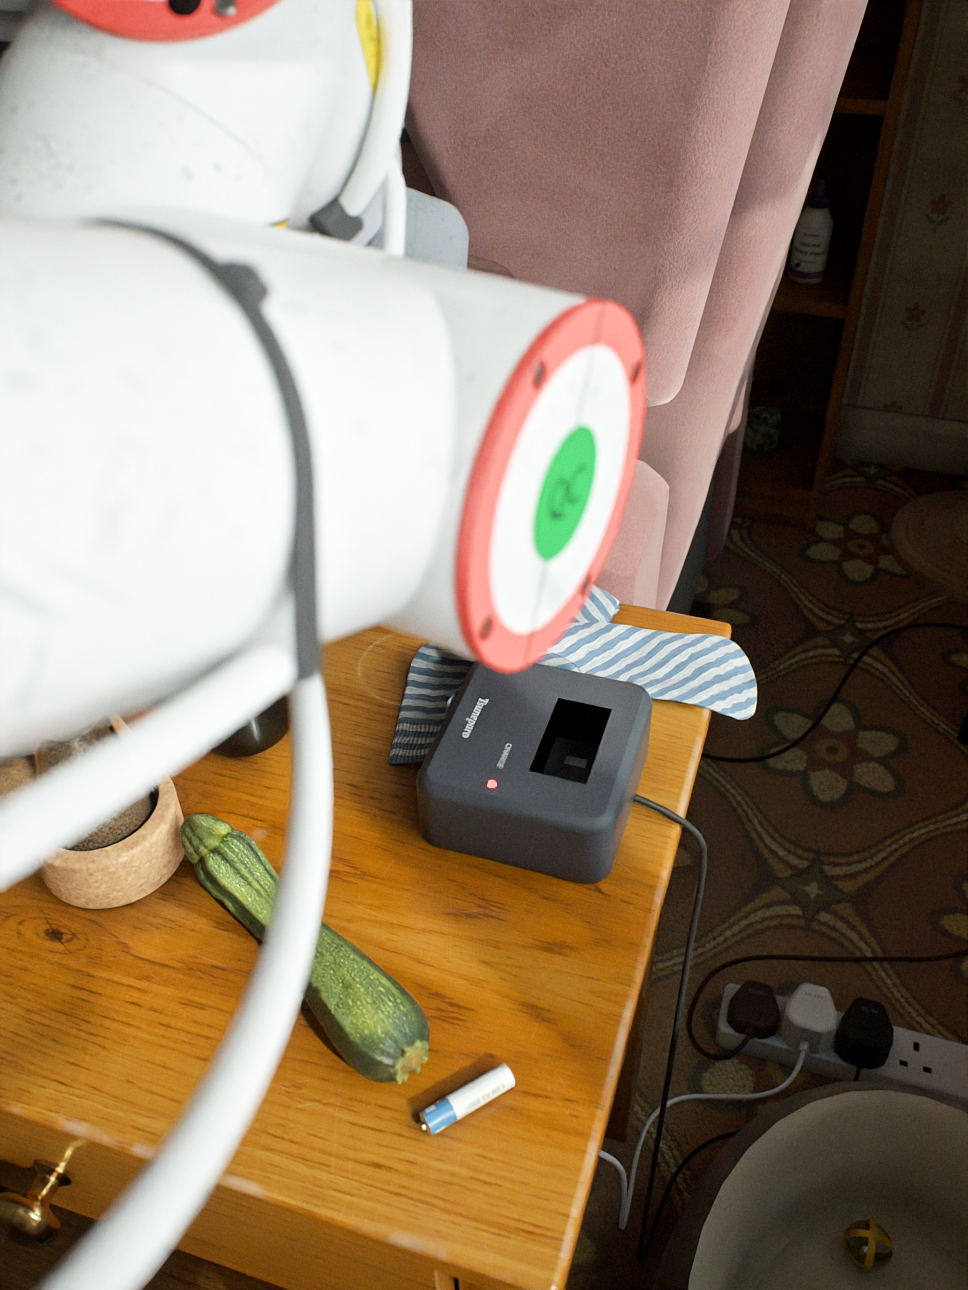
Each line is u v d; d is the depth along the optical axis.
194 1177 0.145
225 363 0.163
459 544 0.216
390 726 0.681
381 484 0.194
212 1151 0.149
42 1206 0.534
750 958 1.268
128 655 0.154
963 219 1.744
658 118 0.679
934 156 1.703
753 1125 0.995
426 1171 0.484
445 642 0.241
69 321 0.142
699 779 1.472
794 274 1.675
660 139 0.685
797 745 1.514
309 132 0.305
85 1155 0.532
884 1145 1.010
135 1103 0.509
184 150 0.275
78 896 0.579
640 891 0.589
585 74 0.684
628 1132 1.110
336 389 0.184
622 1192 0.962
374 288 0.213
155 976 0.557
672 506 0.953
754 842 1.394
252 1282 0.863
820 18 0.701
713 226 0.723
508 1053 0.524
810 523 1.849
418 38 0.720
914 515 1.854
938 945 1.282
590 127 0.701
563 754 0.642
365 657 0.728
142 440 0.146
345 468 0.184
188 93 0.275
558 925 0.575
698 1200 0.947
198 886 0.596
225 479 0.159
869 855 1.377
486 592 0.227
